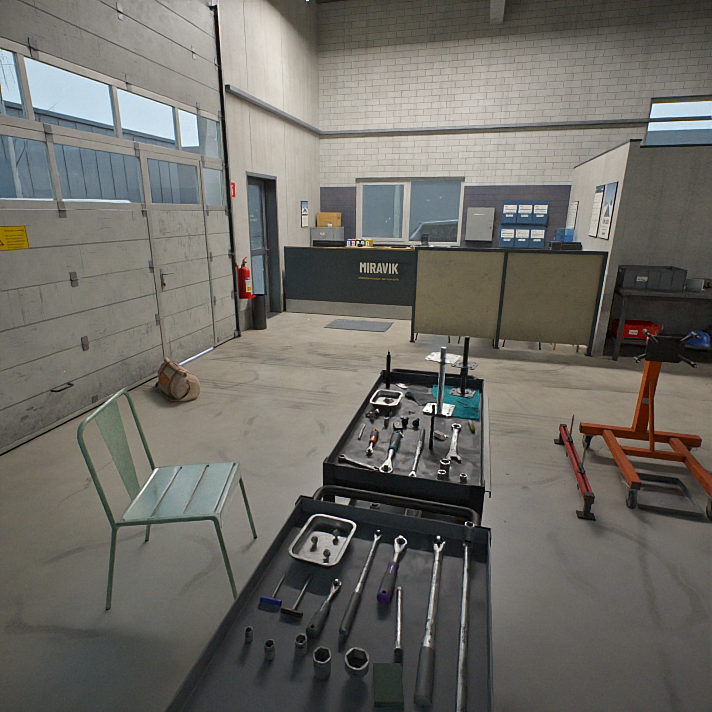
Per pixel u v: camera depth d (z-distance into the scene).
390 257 6.893
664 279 5.008
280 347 5.638
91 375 3.793
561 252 5.135
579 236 6.711
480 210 8.069
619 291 5.107
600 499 2.685
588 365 5.045
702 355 5.427
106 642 1.777
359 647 0.837
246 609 0.915
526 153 7.719
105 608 1.929
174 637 1.800
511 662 1.709
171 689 1.605
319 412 3.822
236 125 5.722
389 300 7.089
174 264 4.705
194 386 4.028
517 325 5.502
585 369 4.915
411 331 5.861
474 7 7.325
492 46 7.411
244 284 5.994
